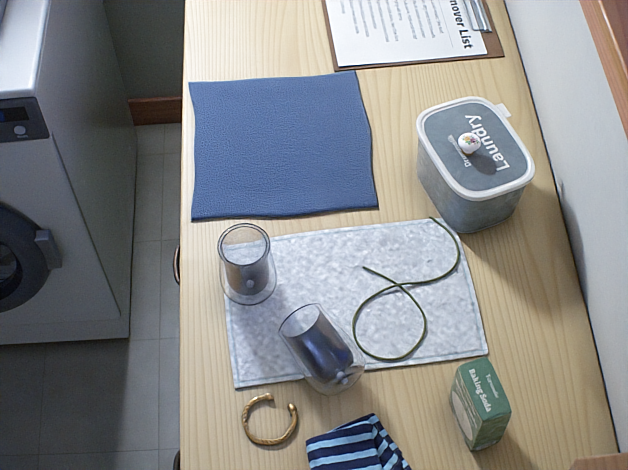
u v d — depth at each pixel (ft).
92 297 7.228
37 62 5.349
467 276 4.765
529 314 4.655
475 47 5.642
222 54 5.645
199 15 5.837
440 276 4.751
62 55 5.991
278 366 4.498
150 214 8.625
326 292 4.719
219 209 4.997
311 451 4.213
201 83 5.493
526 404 4.389
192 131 5.315
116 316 7.509
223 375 4.488
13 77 5.264
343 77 5.508
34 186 5.981
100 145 7.153
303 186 5.081
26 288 6.748
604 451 4.249
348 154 5.196
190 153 5.228
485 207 4.705
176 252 5.412
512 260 4.829
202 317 4.661
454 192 4.658
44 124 5.474
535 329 4.608
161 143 9.083
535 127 5.317
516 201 4.821
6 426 7.475
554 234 4.915
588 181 4.545
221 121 5.336
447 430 4.324
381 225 4.939
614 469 2.562
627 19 3.680
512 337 4.586
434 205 4.980
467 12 5.803
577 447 4.264
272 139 5.261
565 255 4.843
